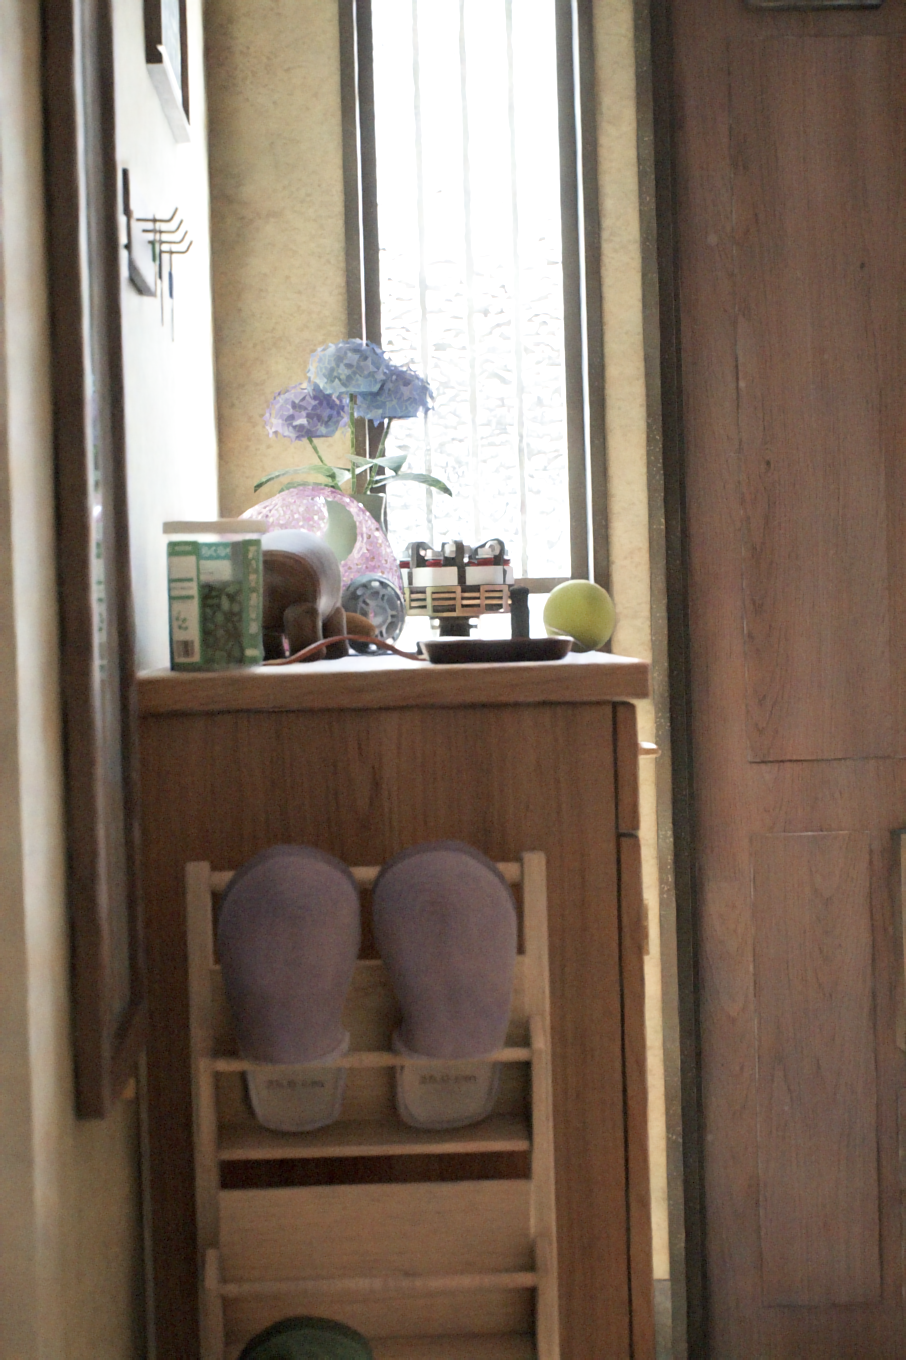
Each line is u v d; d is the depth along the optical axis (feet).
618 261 14.236
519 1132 7.750
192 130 12.537
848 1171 14.577
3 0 5.618
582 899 8.040
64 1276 6.025
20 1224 5.555
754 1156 14.579
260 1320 7.803
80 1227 6.384
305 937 7.249
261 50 14.170
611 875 8.041
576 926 8.041
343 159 14.165
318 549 9.400
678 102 14.465
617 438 14.253
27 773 5.646
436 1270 7.770
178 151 11.429
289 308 14.199
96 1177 6.789
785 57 14.458
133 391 8.696
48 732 6.048
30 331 5.932
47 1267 5.720
